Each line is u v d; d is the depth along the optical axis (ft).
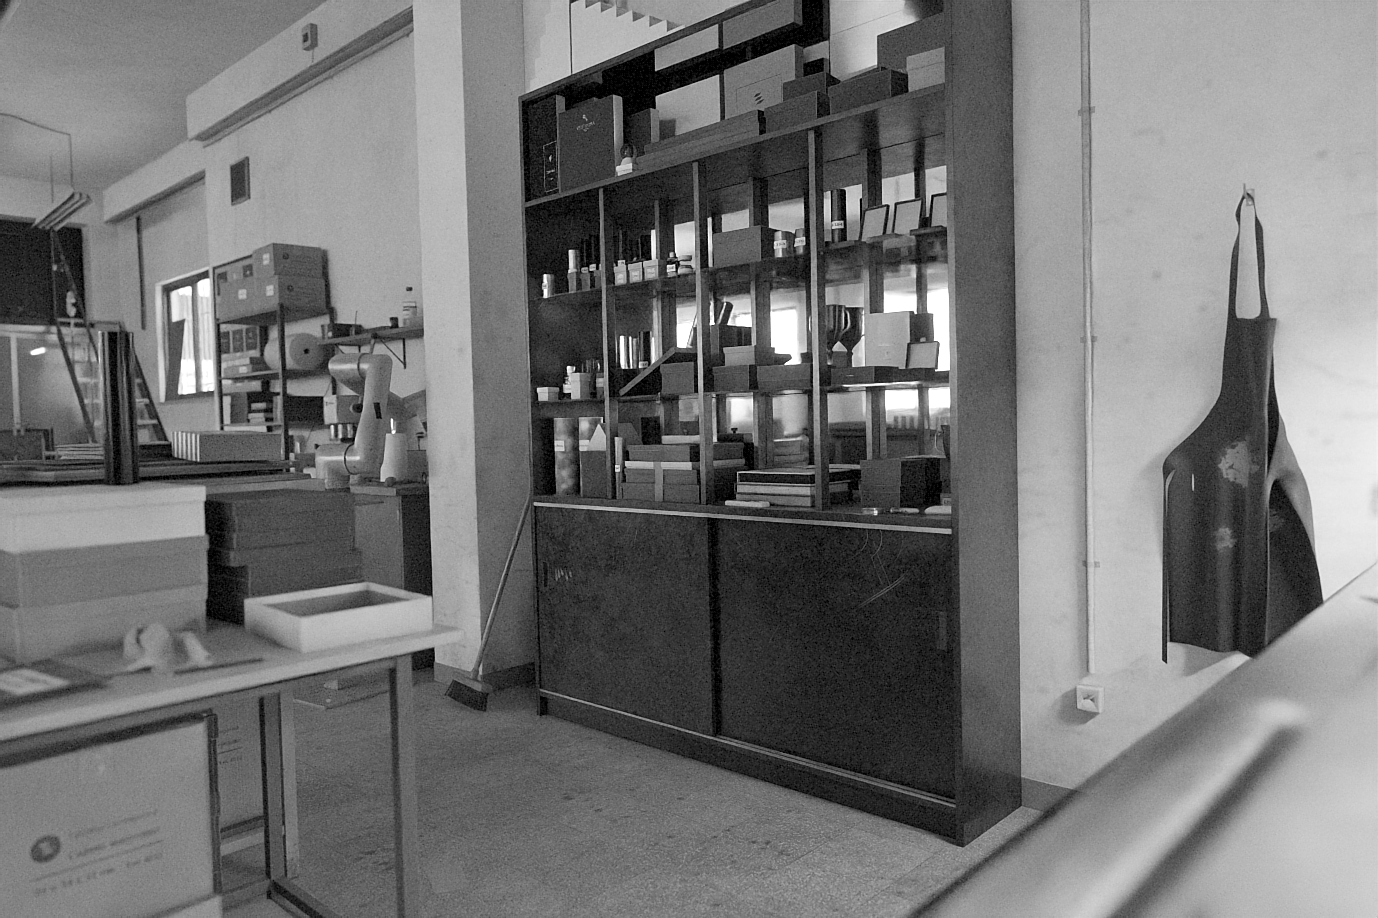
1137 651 8.159
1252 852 1.278
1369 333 6.955
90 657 5.200
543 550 11.878
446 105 13.076
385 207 18.375
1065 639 8.581
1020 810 8.819
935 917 1.666
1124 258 8.098
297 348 19.505
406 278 17.963
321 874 7.887
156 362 31.097
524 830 8.648
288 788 7.772
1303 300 7.226
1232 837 1.324
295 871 7.818
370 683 13.632
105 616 5.372
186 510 5.687
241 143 22.764
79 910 4.987
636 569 10.737
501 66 13.249
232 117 22.451
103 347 6.020
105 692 4.483
